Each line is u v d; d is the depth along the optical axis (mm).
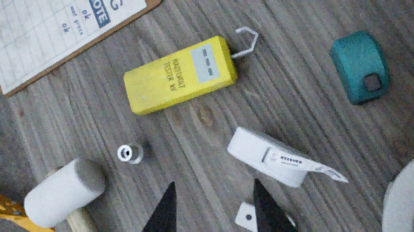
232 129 451
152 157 483
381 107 399
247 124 445
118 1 515
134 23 510
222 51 431
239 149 313
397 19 401
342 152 408
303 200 417
